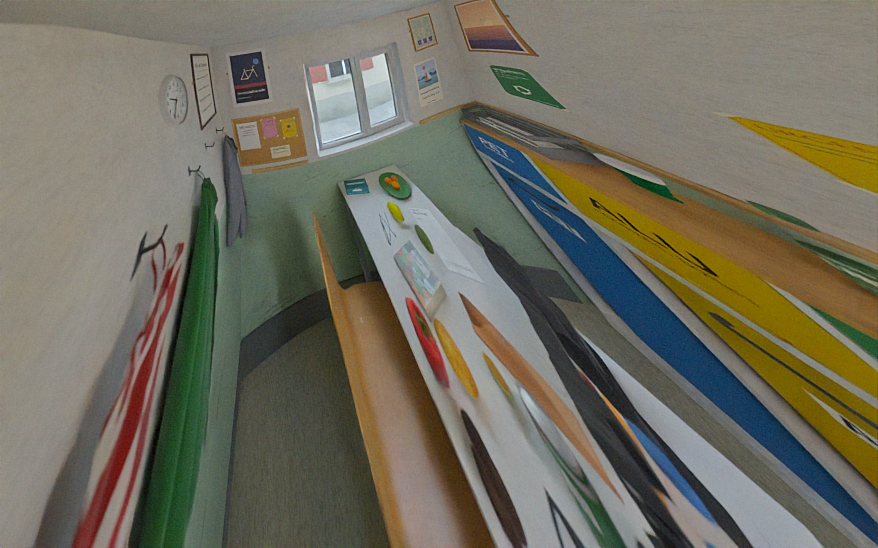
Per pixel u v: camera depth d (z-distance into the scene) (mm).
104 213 458
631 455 743
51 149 372
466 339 908
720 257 1121
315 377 1255
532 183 1429
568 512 789
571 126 1412
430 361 852
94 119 453
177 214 710
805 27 1043
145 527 620
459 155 1662
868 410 1120
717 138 1180
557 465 780
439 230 1123
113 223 478
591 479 818
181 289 731
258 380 1284
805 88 1071
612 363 1049
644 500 714
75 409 476
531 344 929
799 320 1092
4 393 386
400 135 1714
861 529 1263
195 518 906
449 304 953
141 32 668
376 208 1236
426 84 1878
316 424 1200
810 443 1221
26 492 439
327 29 2050
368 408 963
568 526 761
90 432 510
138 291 561
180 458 650
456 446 806
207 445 962
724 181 1216
